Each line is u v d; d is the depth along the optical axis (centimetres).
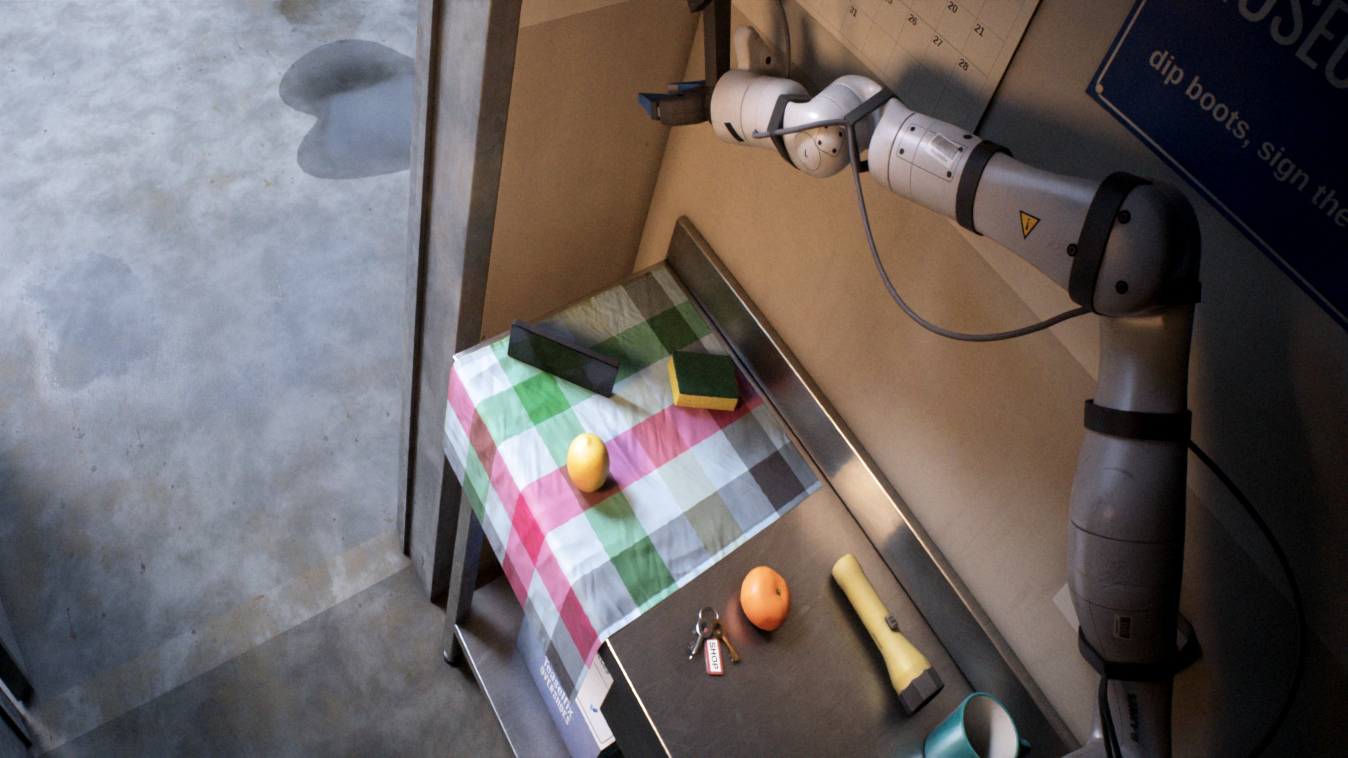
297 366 236.6
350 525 209.9
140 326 239.3
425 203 135.0
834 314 112.5
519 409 121.4
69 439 215.3
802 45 105.3
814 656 103.1
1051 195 60.5
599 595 105.7
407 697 186.3
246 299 248.9
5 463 208.9
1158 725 60.6
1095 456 61.7
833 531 114.2
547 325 131.1
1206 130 64.1
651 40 119.1
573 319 132.3
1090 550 60.9
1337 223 56.4
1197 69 63.6
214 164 282.0
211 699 181.2
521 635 170.3
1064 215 59.5
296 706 182.5
